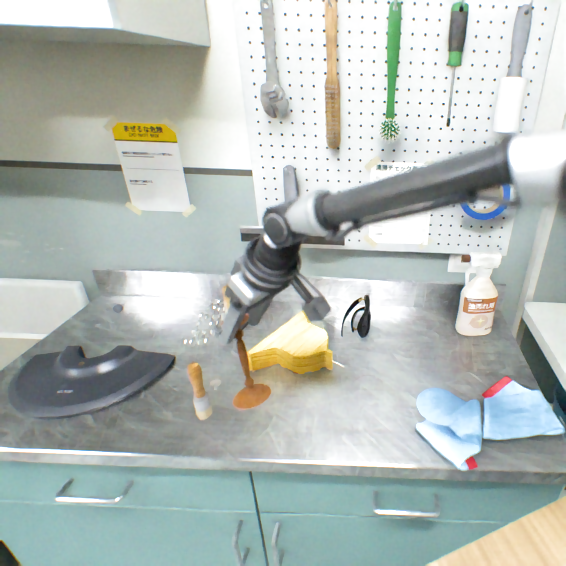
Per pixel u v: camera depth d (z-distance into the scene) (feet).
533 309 3.065
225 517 2.243
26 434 1.970
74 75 2.507
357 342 2.751
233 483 2.089
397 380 2.417
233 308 1.496
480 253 2.617
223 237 3.027
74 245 3.091
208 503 2.182
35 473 2.088
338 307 3.162
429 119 2.497
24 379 2.238
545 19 2.227
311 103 2.468
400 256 3.069
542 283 3.155
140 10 1.685
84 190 2.873
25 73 2.508
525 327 3.366
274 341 2.485
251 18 2.258
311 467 1.895
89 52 2.443
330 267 3.131
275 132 2.557
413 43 2.299
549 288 3.176
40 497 2.192
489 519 2.191
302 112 2.495
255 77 2.405
